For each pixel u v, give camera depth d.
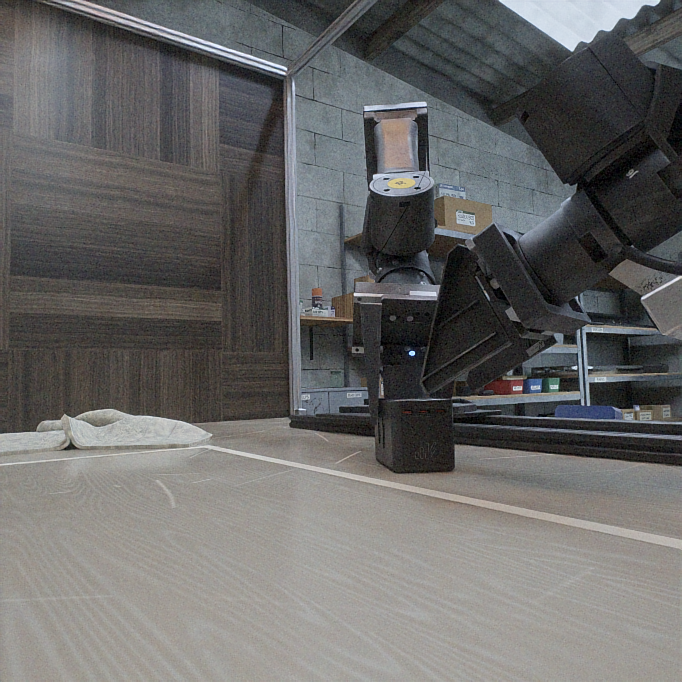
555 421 0.668
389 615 0.165
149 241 1.085
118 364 1.034
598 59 0.342
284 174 1.268
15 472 0.486
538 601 0.172
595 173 0.357
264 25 3.604
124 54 1.087
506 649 0.142
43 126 0.996
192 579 0.201
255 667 0.137
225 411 1.143
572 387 5.089
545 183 5.116
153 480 0.423
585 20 3.777
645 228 0.342
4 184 0.955
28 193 0.974
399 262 0.545
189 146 1.146
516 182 4.887
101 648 0.149
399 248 0.536
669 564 0.203
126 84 1.085
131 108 1.086
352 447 0.606
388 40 3.829
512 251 0.363
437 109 4.416
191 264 1.128
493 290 0.379
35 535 0.269
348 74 3.951
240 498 0.345
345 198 3.849
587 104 0.338
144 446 0.654
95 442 0.696
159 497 0.356
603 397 5.343
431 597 0.178
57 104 1.012
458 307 0.396
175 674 0.134
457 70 4.389
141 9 3.167
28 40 0.994
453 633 0.152
